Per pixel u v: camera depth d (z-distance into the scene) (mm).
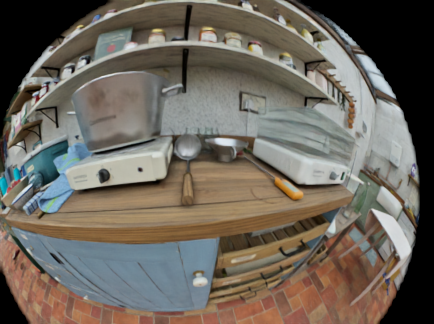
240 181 280
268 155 355
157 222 167
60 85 143
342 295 472
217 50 260
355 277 534
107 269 235
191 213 186
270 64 291
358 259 689
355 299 309
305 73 409
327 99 366
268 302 678
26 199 131
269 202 213
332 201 224
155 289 324
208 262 246
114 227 154
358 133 666
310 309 521
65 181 234
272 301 678
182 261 230
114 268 233
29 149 284
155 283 295
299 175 247
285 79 386
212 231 185
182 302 456
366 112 489
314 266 850
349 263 714
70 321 270
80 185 208
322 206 220
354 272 589
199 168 341
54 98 190
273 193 240
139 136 236
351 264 690
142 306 487
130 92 164
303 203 211
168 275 271
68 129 402
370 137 712
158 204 202
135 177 230
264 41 311
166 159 253
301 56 309
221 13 144
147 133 250
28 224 104
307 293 651
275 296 708
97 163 196
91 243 171
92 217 163
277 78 407
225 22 210
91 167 196
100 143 197
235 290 499
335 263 795
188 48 246
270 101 545
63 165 284
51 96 155
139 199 212
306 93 450
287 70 291
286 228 411
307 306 554
